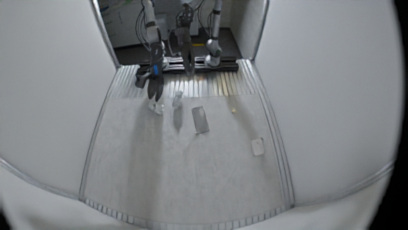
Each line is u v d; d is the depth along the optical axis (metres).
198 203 0.471
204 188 0.512
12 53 0.150
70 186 0.394
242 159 0.577
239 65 0.992
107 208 0.434
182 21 0.641
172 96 0.849
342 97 0.223
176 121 0.738
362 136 0.116
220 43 2.566
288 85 0.567
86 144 0.607
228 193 0.486
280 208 0.390
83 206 0.358
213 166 0.574
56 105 0.412
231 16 2.648
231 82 0.891
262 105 0.757
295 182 0.419
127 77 0.986
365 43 0.111
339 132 0.222
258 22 1.480
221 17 2.713
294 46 0.496
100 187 0.490
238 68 0.986
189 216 0.436
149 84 0.680
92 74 0.725
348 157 0.158
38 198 0.128
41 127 0.301
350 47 0.176
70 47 0.514
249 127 0.679
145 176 0.552
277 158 0.551
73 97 0.543
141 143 0.661
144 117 0.762
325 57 0.303
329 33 0.266
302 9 0.394
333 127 0.255
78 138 0.547
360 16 0.111
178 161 0.600
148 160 0.604
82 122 0.601
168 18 2.745
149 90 0.692
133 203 0.464
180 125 0.722
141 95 0.868
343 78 0.219
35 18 0.249
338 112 0.238
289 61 0.549
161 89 0.721
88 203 0.419
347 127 0.188
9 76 0.141
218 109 0.769
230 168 0.558
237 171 0.544
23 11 0.172
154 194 0.499
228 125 0.701
